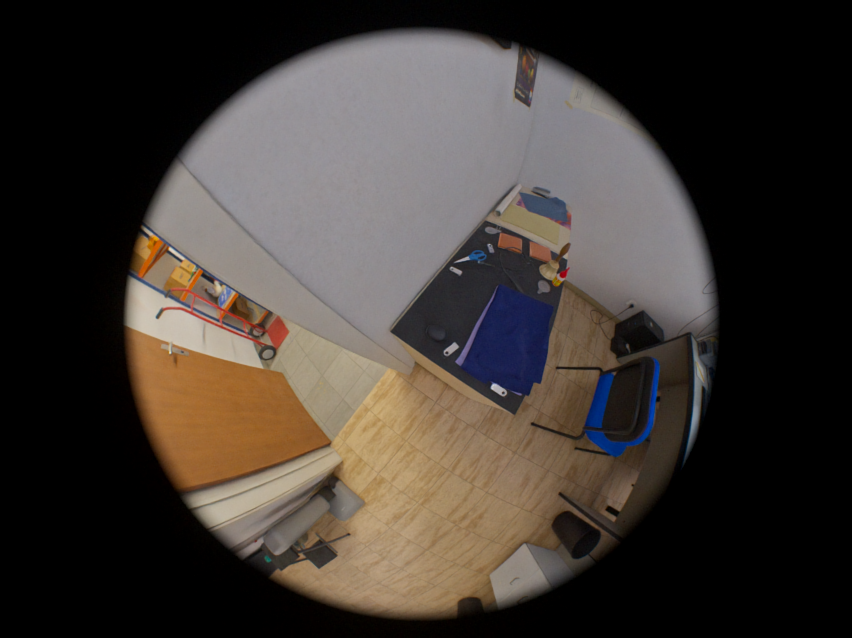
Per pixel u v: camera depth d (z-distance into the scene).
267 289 0.146
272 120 0.050
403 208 0.274
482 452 0.872
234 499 0.197
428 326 0.461
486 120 0.247
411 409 1.050
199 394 0.368
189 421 0.241
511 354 0.396
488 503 0.700
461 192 0.399
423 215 0.335
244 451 0.393
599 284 0.984
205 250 0.068
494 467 0.814
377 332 0.465
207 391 0.425
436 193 0.320
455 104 0.163
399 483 0.833
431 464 0.878
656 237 0.379
